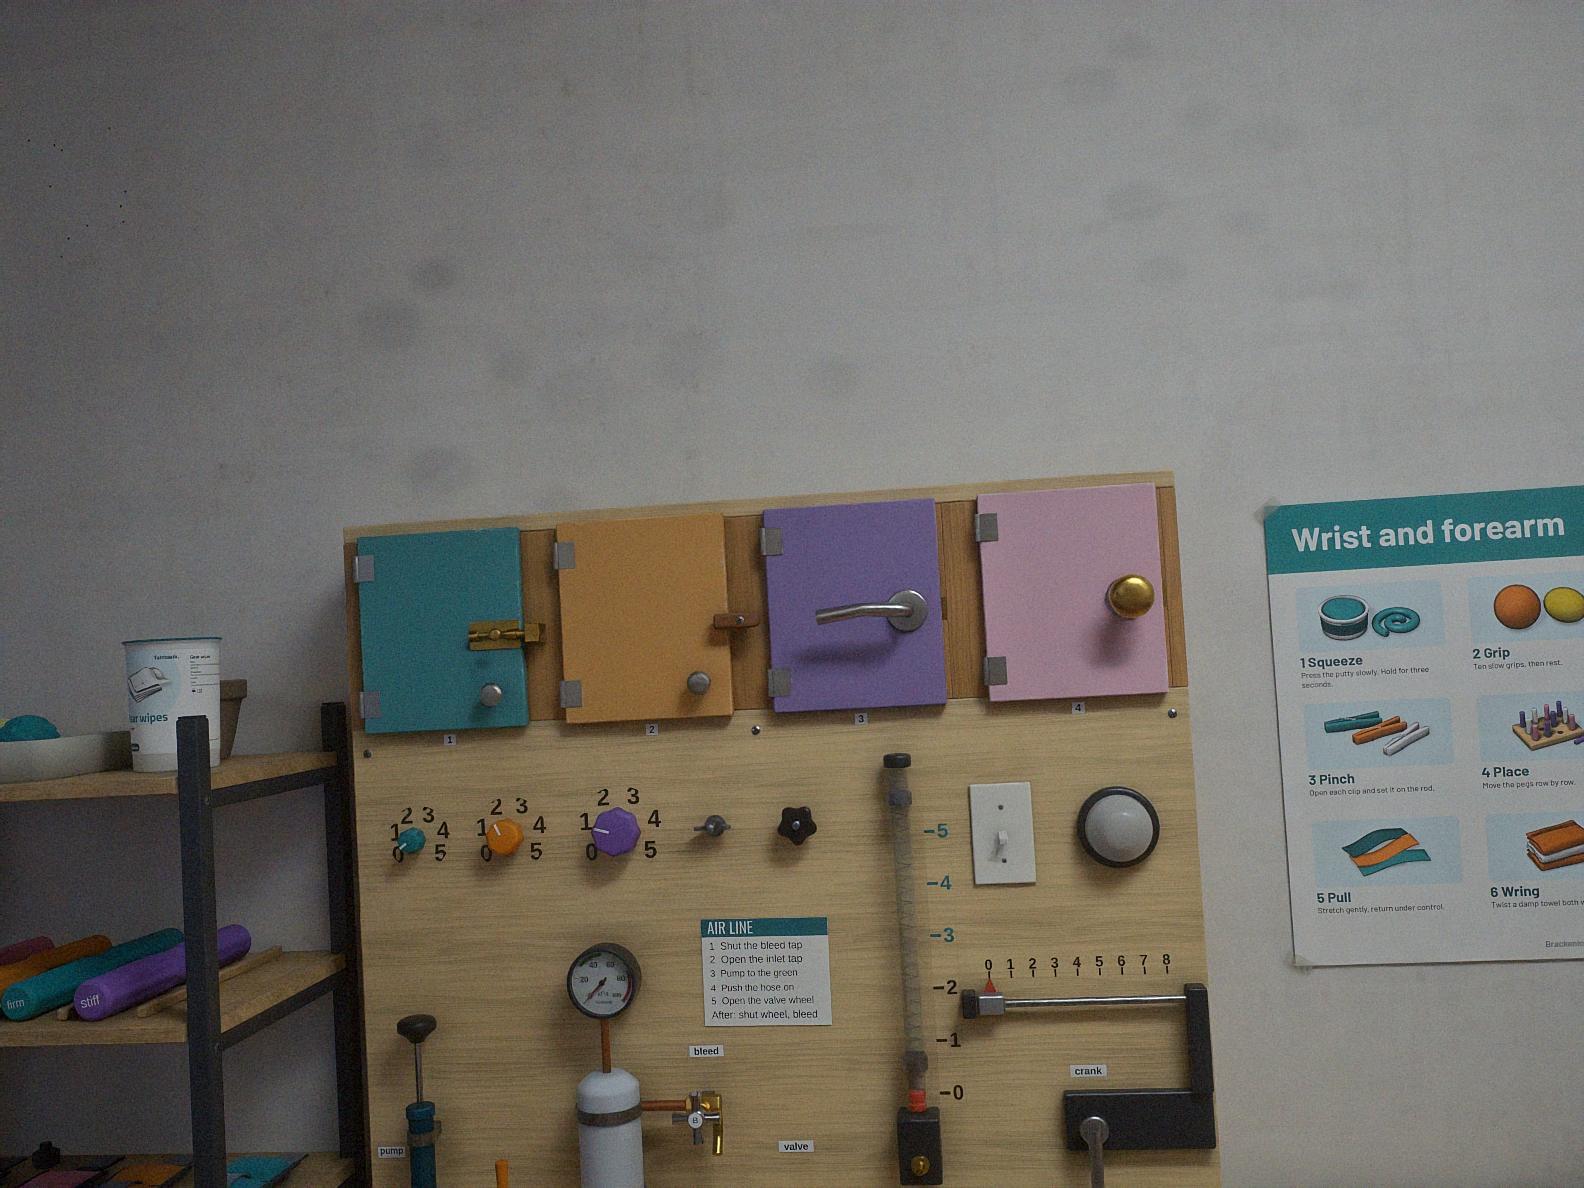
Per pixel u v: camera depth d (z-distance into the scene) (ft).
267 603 6.060
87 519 6.174
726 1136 5.301
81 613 6.163
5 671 6.198
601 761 5.407
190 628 6.099
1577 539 5.407
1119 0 5.701
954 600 5.263
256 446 6.089
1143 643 5.123
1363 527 5.505
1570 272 5.456
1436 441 5.496
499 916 5.436
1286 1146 5.478
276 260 6.106
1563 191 5.469
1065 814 5.188
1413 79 5.551
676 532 5.347
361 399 6.038
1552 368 5.452
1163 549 5.177
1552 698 5.397
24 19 6.289
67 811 6.141
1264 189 5.607
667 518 5.353
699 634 5.323
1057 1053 5.163
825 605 5.268
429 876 5.475
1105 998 5.096
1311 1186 5.462
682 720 5.373
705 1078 5.318
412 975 5.470
